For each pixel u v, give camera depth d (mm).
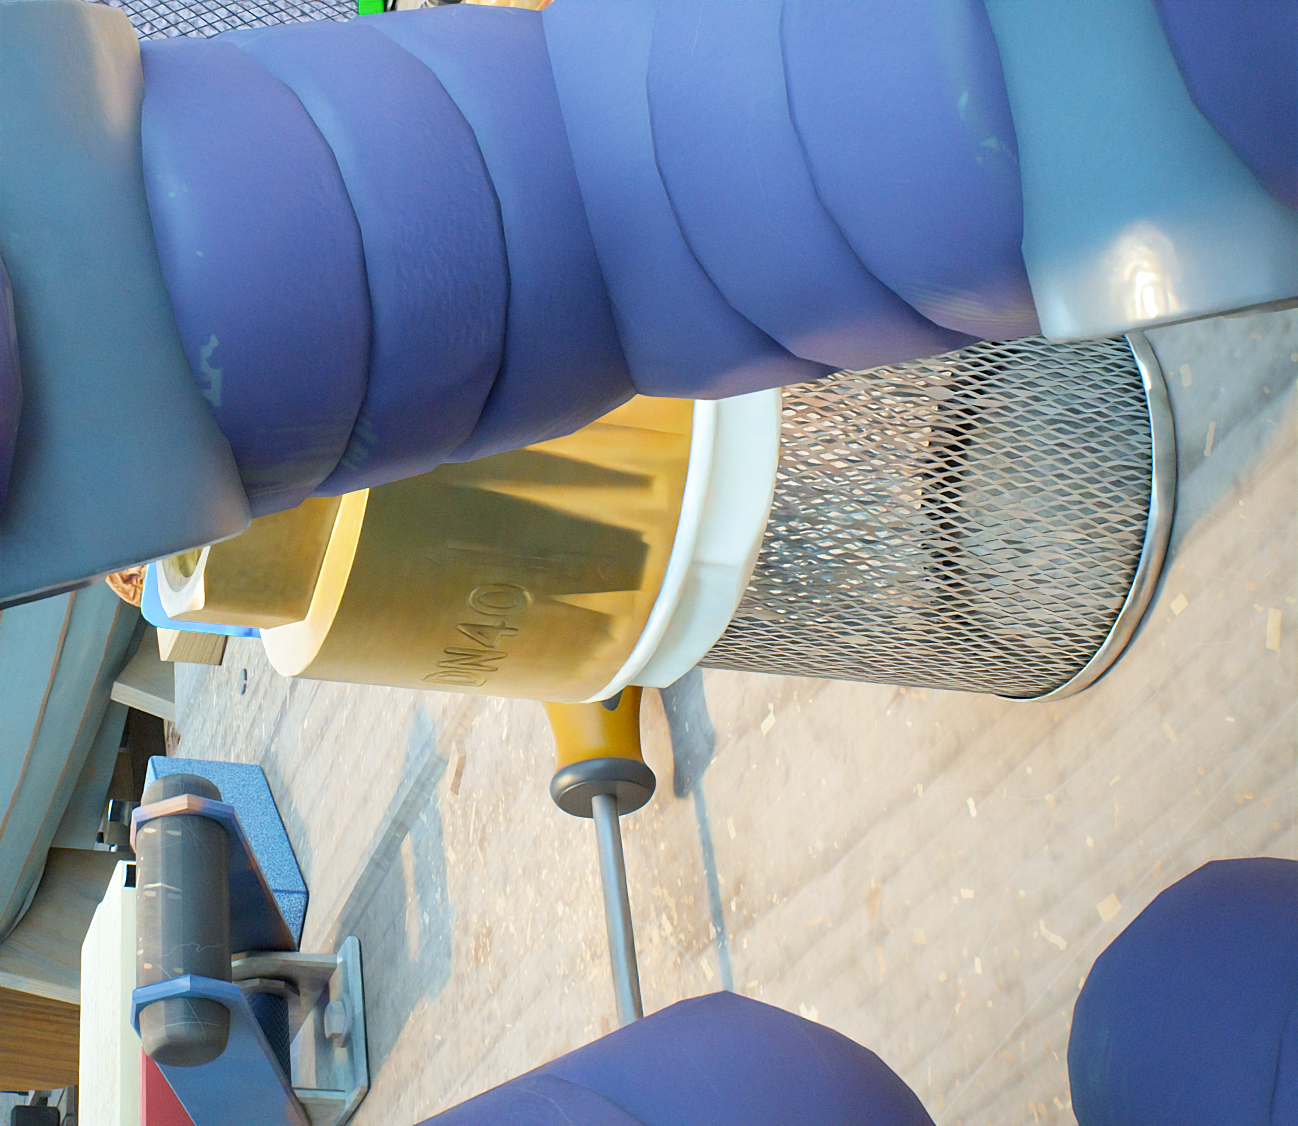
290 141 77
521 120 83
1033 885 285
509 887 485
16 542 69
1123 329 66
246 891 576
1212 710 254
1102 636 276
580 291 84
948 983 302
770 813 363
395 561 242
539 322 83
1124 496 263
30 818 3613
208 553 247
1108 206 66
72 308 71
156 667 3564
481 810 511
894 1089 89
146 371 73
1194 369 265
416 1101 533
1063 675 275
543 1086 88
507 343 83
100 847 6394
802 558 257
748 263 79
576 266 83
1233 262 63
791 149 76
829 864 340
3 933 3975
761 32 76
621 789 389
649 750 416
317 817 663
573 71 84
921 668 273
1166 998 89
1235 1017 85
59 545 70
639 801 393
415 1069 537
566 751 393
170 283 75
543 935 460
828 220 76
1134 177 65
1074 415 264
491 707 512
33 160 71
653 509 245
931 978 307
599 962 428
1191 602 260
